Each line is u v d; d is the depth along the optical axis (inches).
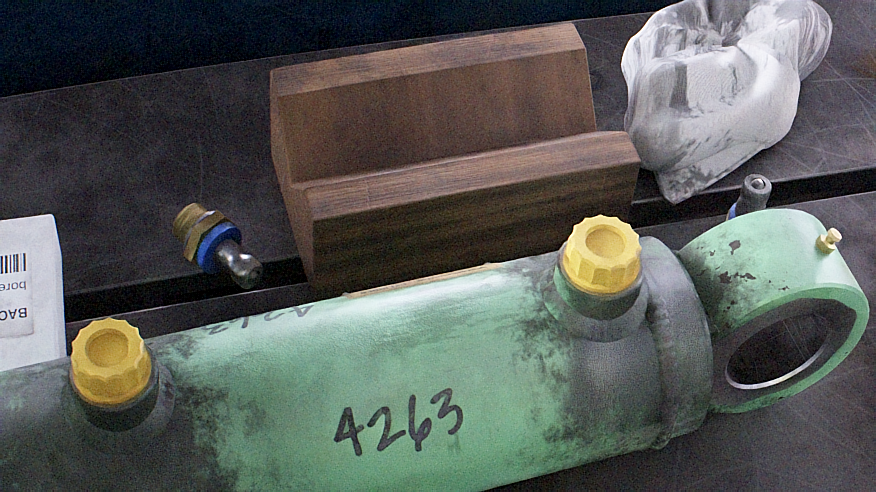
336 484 21.70
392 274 26.98
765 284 25.15
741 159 31.32
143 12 31.22
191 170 27.73
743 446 27.22
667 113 30.29
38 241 24.15
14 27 29.69
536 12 36.83
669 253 25.08
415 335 22.48
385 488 22.26
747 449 27.20
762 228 25.84
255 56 33.80
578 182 27.47
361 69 27.43
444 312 22.91
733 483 26.65
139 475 20.00
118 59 31.86
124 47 31.69
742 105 30.85
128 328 19.69
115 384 19.26
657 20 31.39
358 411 21.69
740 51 31.81
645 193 30.57
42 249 24.08
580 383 23.45
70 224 26.07
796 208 31.43
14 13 29.42
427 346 22.44
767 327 27.91
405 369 22.16
